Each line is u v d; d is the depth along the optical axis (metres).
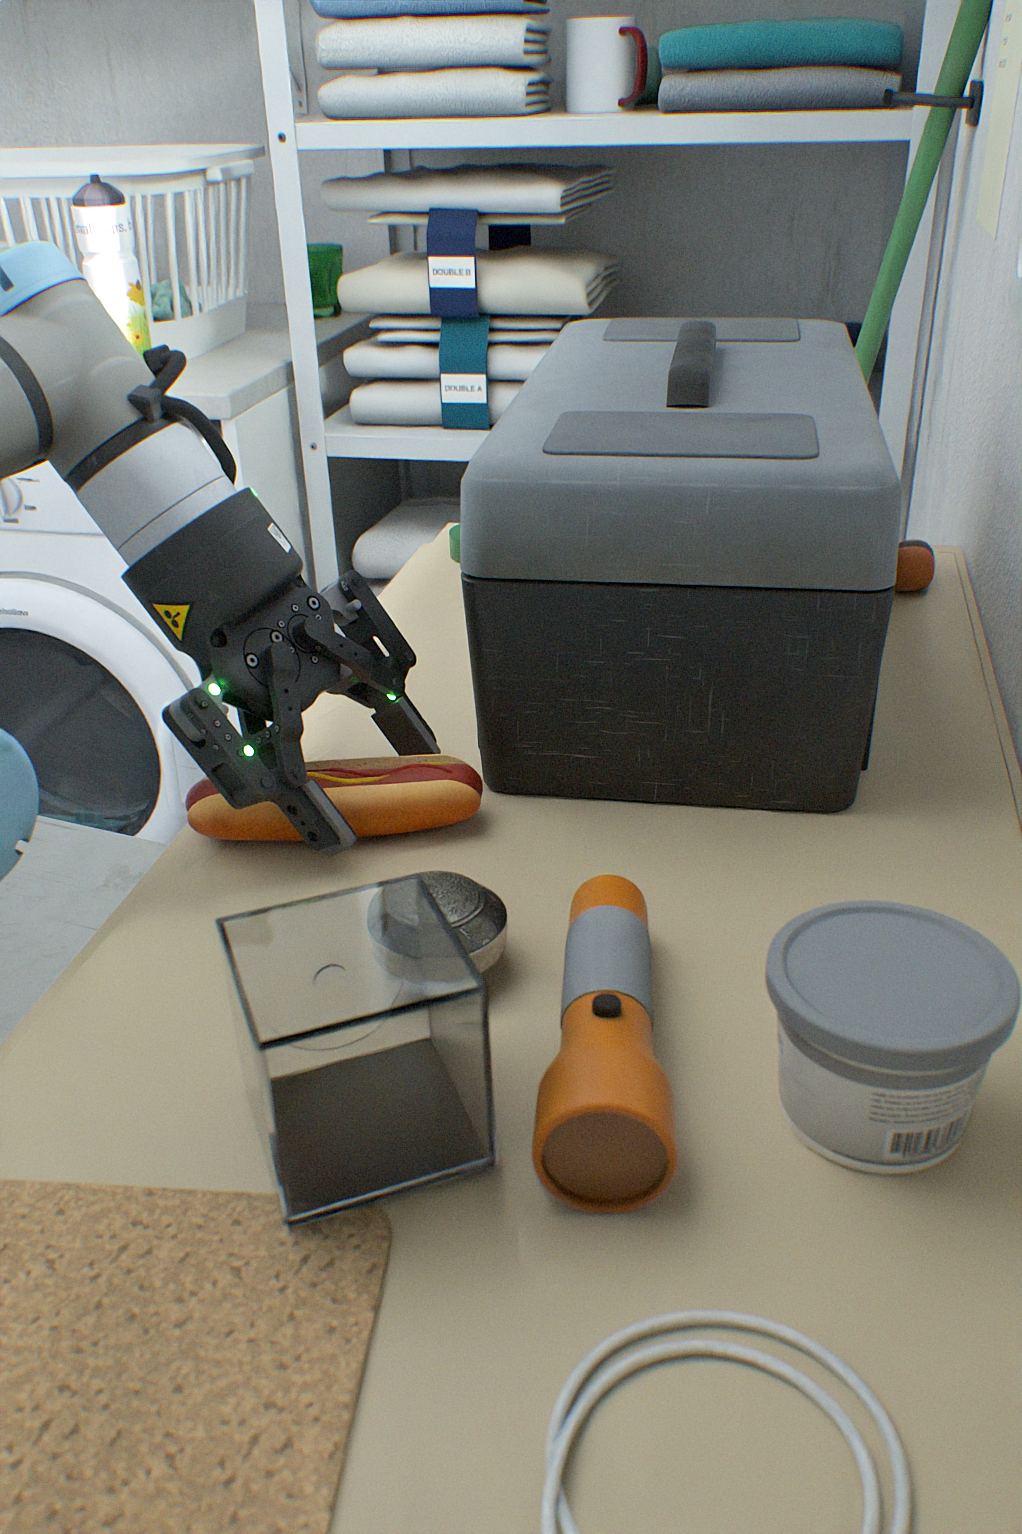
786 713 0.625
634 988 0.479
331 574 1.693
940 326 1.322
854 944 0.454
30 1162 0.458
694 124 1.349
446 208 1.500
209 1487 0.348
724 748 0.641
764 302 1.837
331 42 1.423
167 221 1.509
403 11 1.399
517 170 1.519
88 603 1.600
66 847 0.823
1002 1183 0.438
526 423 0.653
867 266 1.785
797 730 0.629
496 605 0.620
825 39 1.323
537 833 0.645
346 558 1.865
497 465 0.594
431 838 0.643
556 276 1.507
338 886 0.607
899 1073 0.413
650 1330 0.388
